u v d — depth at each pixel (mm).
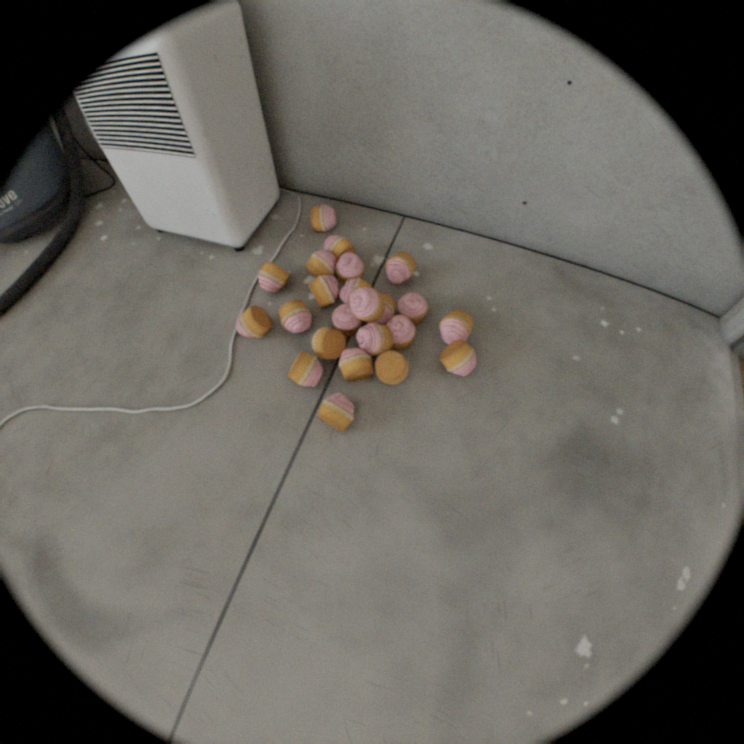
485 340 710
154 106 514
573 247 758
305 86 657
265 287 731
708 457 593
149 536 558
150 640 489
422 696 458
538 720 432
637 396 651
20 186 738
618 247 710
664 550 528
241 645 490
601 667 458
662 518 552
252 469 606
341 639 494
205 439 630
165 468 608
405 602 515
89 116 564
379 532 560
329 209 801
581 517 560
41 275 818
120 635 490
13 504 574
